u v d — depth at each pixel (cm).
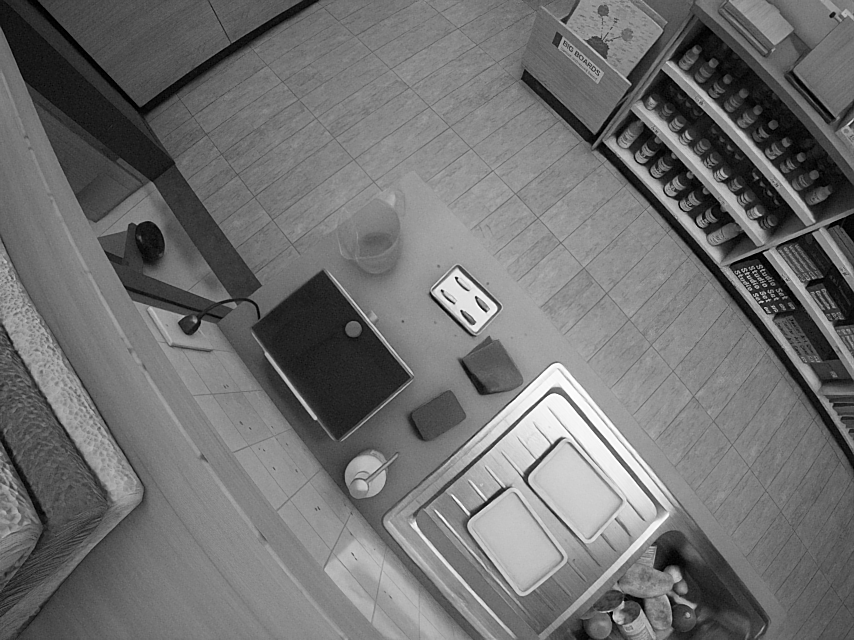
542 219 179.5
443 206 82.1
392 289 78.2
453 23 200.9
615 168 186.6
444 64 194.8
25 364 10.0
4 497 6.5
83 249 13.1
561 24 148.1
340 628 10.8
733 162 144.4
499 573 68.8
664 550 85.5
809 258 128.3
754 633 66.0
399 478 71.4
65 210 13.4
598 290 173.9
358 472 61.3
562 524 71.0
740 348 171.2
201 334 63.1
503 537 69.6
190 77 186.5
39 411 8.8
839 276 130.5
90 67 137.5
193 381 51.5
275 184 178.0
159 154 167.3
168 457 11.4
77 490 8.2
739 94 115.0
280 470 55.5
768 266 149.0
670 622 76.6
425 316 77.4
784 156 120.6
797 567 150.8
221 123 183.8
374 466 62.8
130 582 10.6
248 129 183.4
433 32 199.0
